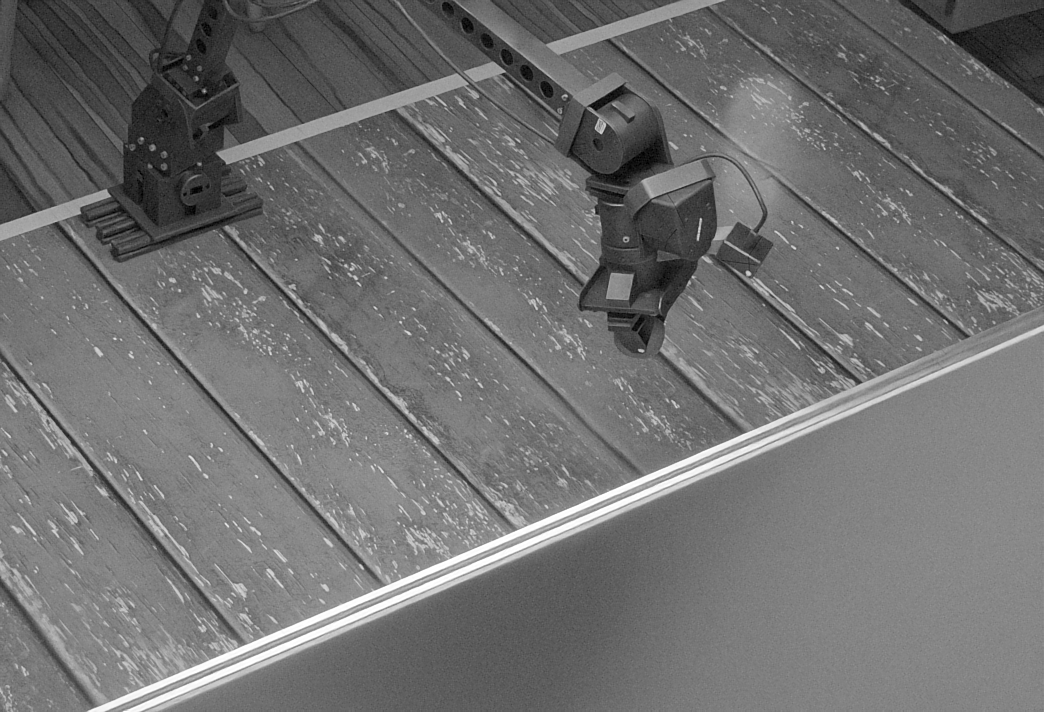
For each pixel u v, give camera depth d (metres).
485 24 2.848
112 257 3.305
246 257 3.325
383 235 3.377
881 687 2.581
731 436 3.147
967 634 2.621
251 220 3.380
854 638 2.503
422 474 3.060
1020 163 3.596
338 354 3.203
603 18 5.274
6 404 3.093
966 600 2.585
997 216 3.504
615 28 3.766
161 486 3.013
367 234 3.376
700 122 3.608
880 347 3.287
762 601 2.379
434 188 3.456
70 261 3.294
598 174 2.836
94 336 3.193
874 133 3.620
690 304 3.321
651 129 2.805
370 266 3.330
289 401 3.134
